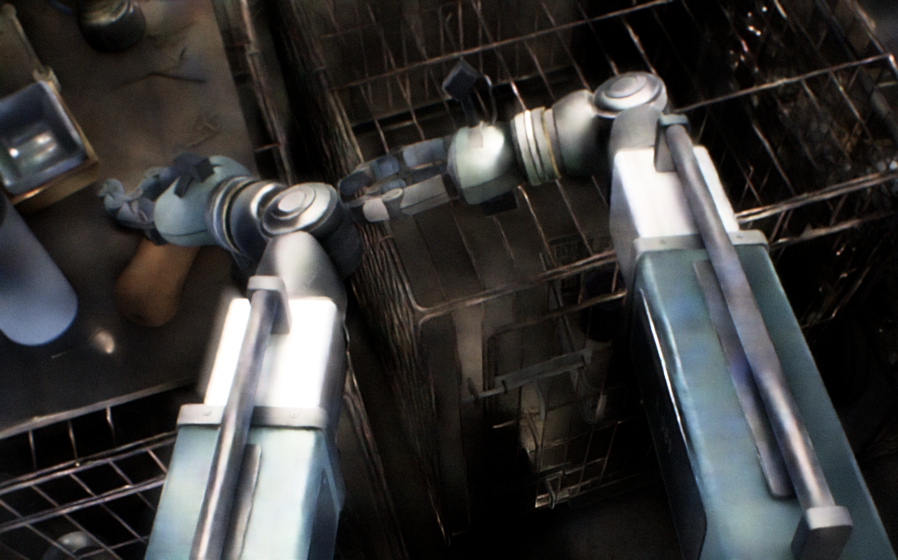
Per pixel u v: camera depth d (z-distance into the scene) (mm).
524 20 1998
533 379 1085
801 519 434
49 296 831
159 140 944
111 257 902
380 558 1623
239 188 700
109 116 953
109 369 866
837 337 1350
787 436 460
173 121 951
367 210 790
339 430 1693
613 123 724
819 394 514
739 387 515
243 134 946
